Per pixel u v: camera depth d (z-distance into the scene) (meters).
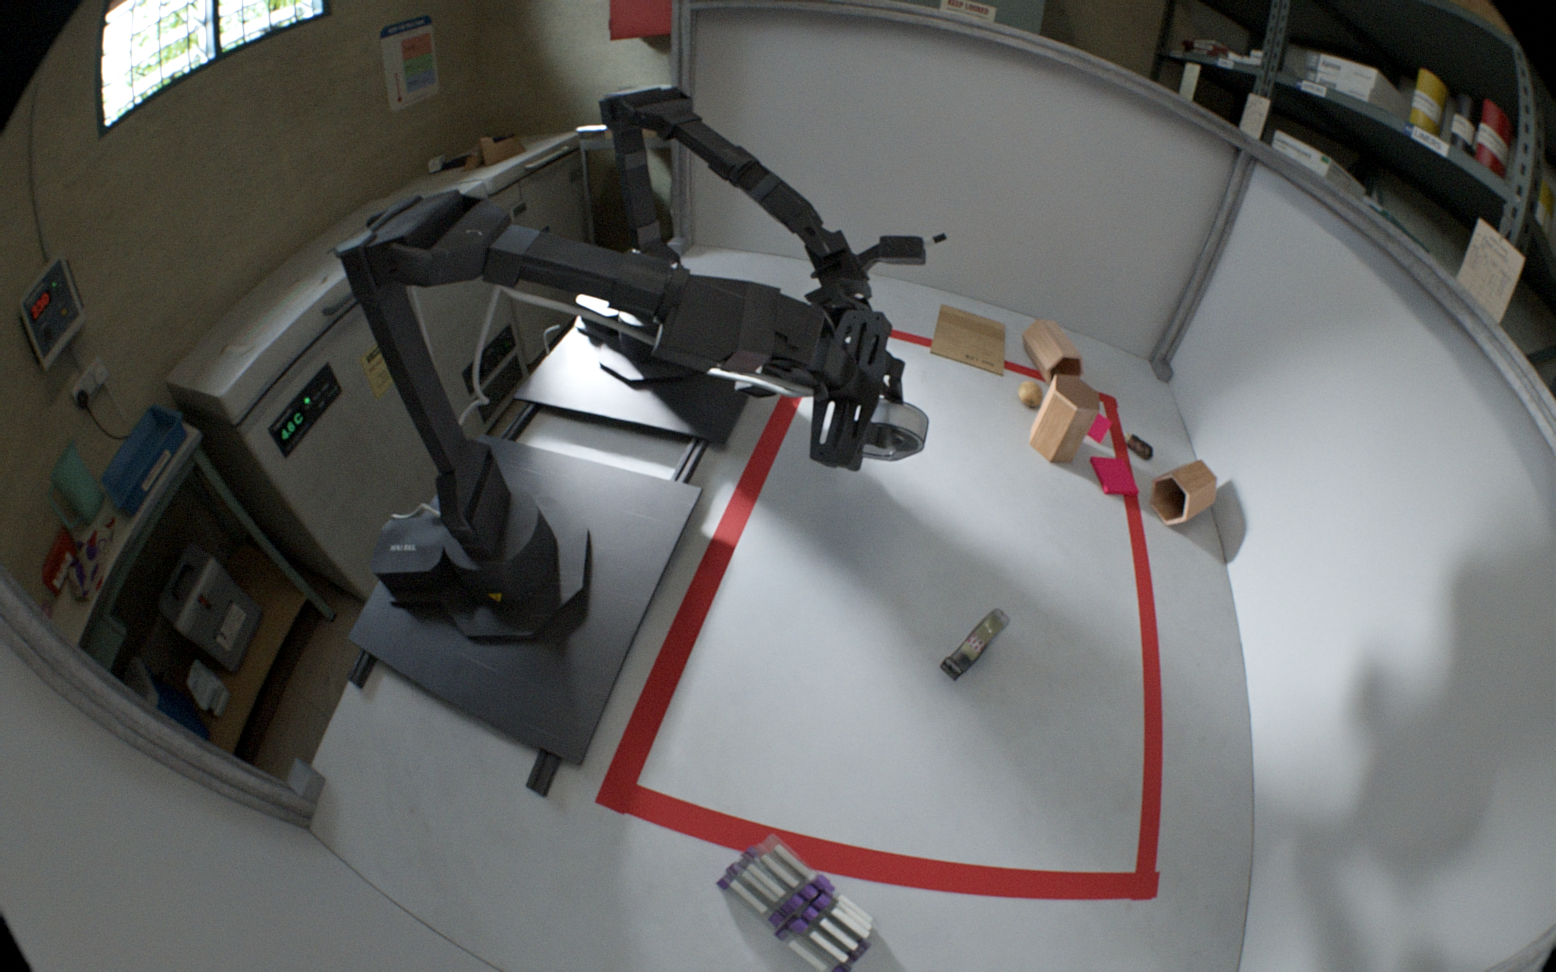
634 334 0.376
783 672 0.603
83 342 0.362
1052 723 0.573
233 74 0.475
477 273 0.307
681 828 0.488
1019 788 0.525
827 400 0.503
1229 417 0.781
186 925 0.074
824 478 0.781
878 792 0.524
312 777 0.416
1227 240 0.765
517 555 0.546
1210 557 0.742
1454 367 0.214
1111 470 0.829
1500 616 0.135
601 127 1.443
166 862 0.100
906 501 0.765
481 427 1.698
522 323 1.840
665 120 0.545
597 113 1.774
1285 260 0.571
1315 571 0.492
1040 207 0.934
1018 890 0.451
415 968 0.254
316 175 1.087
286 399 0.846
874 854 0.482
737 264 1.170
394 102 1.248
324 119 0.977
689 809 0.501
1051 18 1.091
